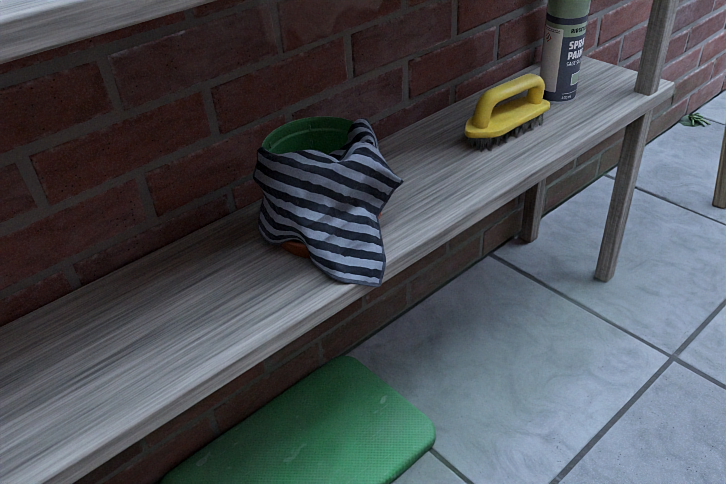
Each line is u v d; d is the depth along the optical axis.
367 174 0.753
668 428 1.078
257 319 0.725
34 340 0.717
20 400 0.651
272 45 0.834
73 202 0.747
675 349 1.212
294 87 0.887
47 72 0.667
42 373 0.678
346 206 0.763
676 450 1.045
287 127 0.818
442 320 1.301
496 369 1.194
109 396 0.649
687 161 1.716
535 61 1.253
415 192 0.909
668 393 1.134
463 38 1.085
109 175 0.760
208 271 0.796
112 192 0.773
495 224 1.426
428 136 1.033
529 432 1.084
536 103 1.022
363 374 1.163
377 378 1.155
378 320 1.275
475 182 0.922
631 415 1.102
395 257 0.800
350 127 0.809
